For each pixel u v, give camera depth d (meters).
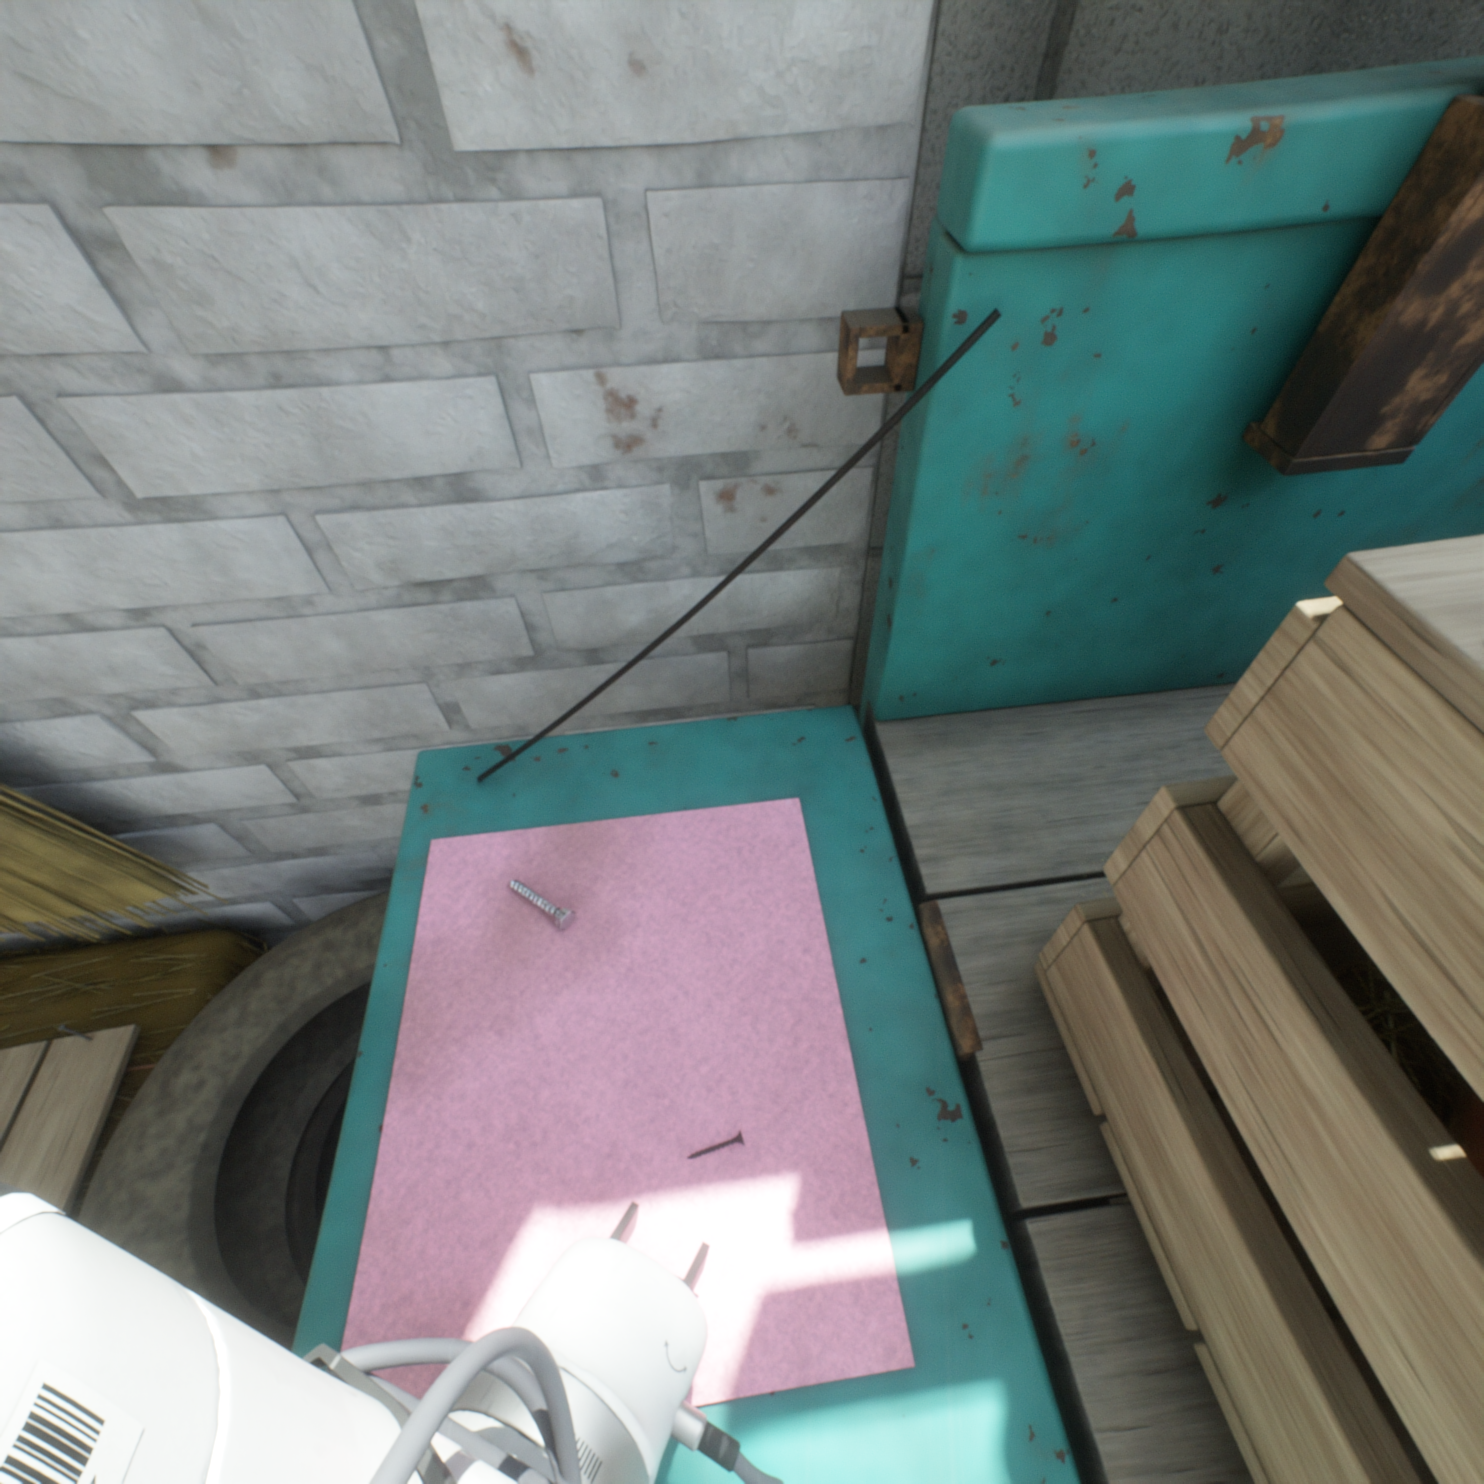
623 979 0.445
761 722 0.579
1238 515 0.457
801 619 0.702
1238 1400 0.296
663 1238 0.361
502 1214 0.368
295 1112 0.822
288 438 0.505
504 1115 0.397
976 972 0.448
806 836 0.508
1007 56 0.399
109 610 0.598
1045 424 0.391
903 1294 0.349
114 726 0.695
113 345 0.451
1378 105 0.296
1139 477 0.425
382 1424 0.156
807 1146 0.386
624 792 0.538
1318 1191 0.237
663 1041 0.422
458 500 0.562
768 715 0.583
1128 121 0.289
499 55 0.375
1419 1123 0.211
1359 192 0.317
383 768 0.789
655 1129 0.392
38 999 0.895
